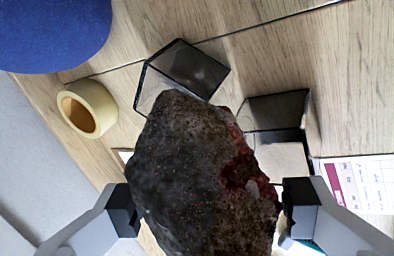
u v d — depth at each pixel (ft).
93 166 1.716
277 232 1.478
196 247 0.277
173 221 0.281
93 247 0.303
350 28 0.724
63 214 1.588
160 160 0.295
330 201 0.269
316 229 0.281
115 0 1.033
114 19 1.094
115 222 0.322
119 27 1.108
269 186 0.306
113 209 0.310
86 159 1.675
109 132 1.662
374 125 0.857
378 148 0.898
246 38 0.883
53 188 1.547
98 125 1.375
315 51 0.805
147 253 2.096
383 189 0.982
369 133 0.881
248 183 0.279
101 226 0.308
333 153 0.995
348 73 0.798
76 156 1.616
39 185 1.479
